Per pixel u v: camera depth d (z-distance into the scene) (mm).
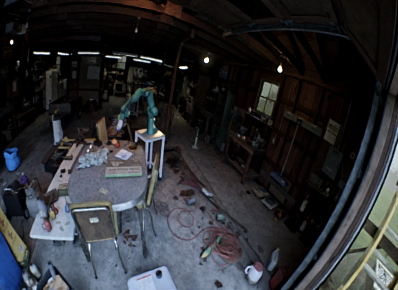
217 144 5150
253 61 4051
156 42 4733
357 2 263
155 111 2182
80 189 943
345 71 1354
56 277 474
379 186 498
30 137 1690
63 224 836
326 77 2265
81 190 942
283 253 2167
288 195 3136
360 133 1792
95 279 972
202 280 1519
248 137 4201
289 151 3075
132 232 1678
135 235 1660
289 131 3222
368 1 189
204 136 5445
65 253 924
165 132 4097
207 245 1970
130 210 1947
